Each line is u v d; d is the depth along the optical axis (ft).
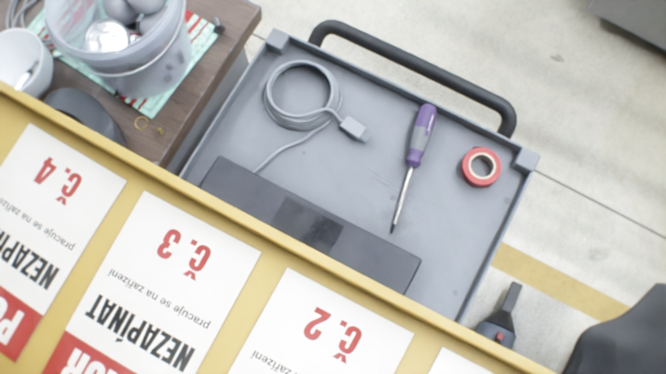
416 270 2.922
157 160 3.344
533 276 6.022
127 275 1.159
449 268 3.003
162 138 3.377
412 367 1.111
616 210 6.183
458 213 3.074
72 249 1.174
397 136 3.185
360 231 2.969
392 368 1.108
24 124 1.248
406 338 1.122
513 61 6.636
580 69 6.605
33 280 1.158
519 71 6.604
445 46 6.691
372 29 6.756
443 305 2.957
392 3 6.840
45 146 1.231
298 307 1.140
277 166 3.152
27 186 1.209
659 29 6.184
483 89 3.175
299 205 3.006
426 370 1.110
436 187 3.111
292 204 3.008
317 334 1.127
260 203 3.013
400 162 3.148
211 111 3.861
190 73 3.478
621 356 3.126
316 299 1.144
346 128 3.146
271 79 3.199
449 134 3.184
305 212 2.996
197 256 1.168
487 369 1.108
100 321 1.137
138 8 3.031
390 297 1.113
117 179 1.210
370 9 6.823
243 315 1.141
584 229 6.137
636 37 6.709
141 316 1.139
